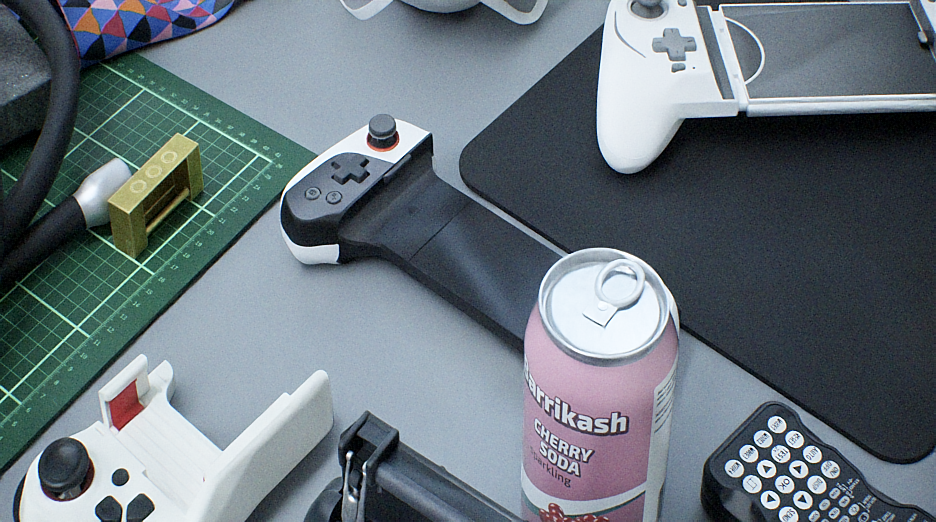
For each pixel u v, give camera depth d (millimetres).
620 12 851
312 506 533
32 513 624
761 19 868
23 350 726
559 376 564
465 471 676
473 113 860
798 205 797
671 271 762
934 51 842
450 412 701
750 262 766
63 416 701
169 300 750
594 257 597
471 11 933
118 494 630
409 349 730
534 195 804
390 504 517
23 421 694
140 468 640
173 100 867
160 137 843
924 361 715
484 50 904
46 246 759
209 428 695
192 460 661
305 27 924
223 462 630
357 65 895
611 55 827
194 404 706
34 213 756
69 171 823
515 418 698
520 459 681
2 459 677
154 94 872
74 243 781
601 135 811
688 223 787
